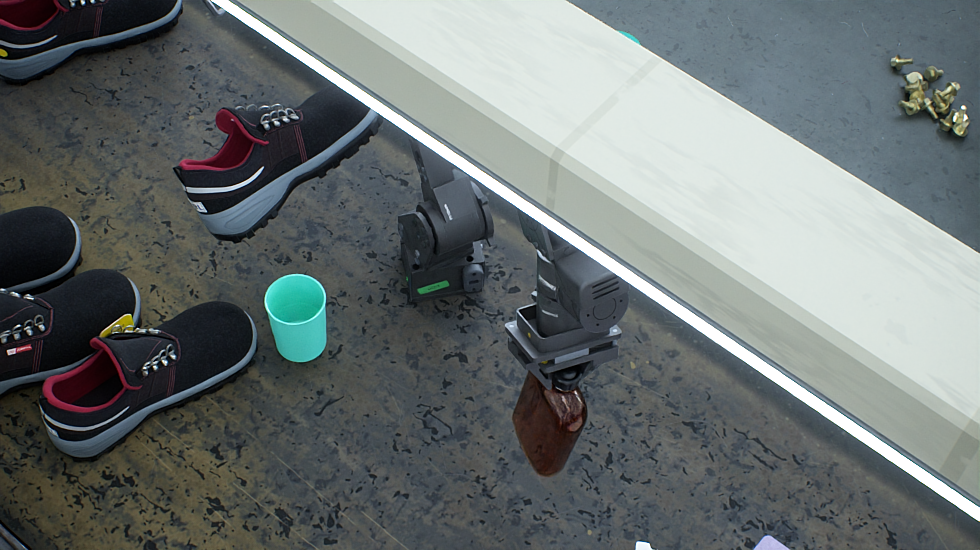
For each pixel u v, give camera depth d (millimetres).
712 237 787
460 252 1929
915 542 1797
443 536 1787
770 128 831
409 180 2090
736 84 3211
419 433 1865
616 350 1594
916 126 3158
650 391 1907
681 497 1824
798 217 796
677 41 3277
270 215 1863
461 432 1867
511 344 1606
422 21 870
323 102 1898
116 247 2013
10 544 1764
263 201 1851
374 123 1910
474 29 868
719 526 1803
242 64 2204
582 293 1454
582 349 1571
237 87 2179
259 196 1846
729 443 1868
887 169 3089
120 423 1812
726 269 781
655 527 1800
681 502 1820
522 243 2033
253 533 1782
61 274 1947
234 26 2247
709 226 791
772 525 1806
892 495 1832
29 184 2069
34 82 2175
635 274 872
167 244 2017
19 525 1779
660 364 1931
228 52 2217
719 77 3221
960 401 735
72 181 2074
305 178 1882
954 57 3275
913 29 3319
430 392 1898
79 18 2138
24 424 1857
